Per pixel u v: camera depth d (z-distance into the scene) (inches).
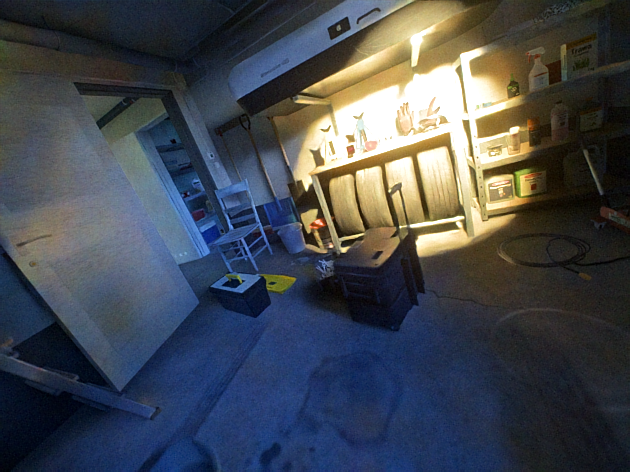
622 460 23.20
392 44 52.26
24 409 51.24
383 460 30.11
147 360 67.65
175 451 30.69
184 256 152.30
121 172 75.01
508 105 61.64
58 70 66.87
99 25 69.99
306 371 46.61
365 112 86.63
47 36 59.01
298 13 80.58
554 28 61.98
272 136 102.86
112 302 63.13
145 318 70.31
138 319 68.33
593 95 64.80
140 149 129.66
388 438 32.08
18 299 53.45
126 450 43.75
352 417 36.09
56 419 55.15
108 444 46.28
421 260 67.43
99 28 71.07
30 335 54.07
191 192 173.32
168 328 76.41
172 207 139.92
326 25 53.53
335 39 53.42
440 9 46.61
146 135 132.92
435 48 72.58
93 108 117.03
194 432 42.62
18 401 50.72
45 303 51.08
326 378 43.68
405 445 30.74
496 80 70.71
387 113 84.33
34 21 60.62
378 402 36.79
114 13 67.91
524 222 66.86
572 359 32.86
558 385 30.77
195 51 99.10
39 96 59.08
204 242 154.66
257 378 49.10
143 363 66.41
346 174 80.15
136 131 128.71
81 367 60.70
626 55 56.26
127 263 69.55
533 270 49.95
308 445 34.61
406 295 49.57
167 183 139.07
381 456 30.55
